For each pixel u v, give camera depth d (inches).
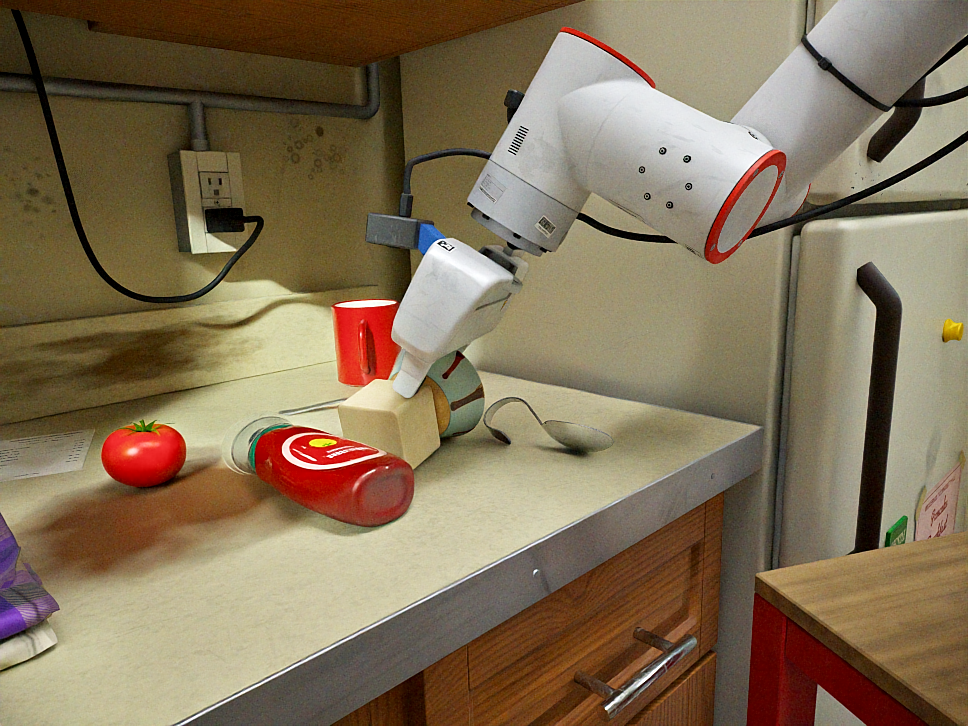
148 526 18.65
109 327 30.84
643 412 27.52
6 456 24.56
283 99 34.91
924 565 21.46
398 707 16.77
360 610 14.37
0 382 28.31
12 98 27.98
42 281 29.55
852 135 19.21
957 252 33.42
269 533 18.01
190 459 23.78
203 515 19.24
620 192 18.50
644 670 20.31
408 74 37.55
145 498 20.55
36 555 17.22
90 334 30.35
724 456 23.37
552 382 33.98
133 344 31.63
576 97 18.63
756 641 21.56
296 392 32.42
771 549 28.10
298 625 13.91
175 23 28.68
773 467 27.12
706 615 25.96
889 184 19.61
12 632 12.77
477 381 23.52
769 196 18.45
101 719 11.45
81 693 12.10
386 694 16.44
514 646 18.29
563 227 20.37
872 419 24.92
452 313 18.16
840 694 18.42
